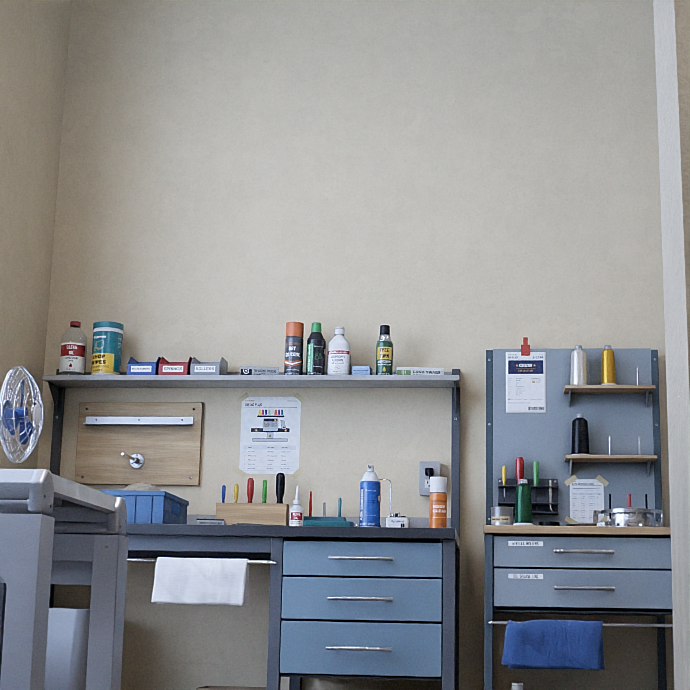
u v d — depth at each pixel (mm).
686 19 981
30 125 4688
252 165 4909
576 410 4530
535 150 4796
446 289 4721
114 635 3000
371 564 4043
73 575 3114
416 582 4015
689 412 920
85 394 4790
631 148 4757
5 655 2468
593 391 4491
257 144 4925
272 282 4801
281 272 4805
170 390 4757
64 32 5058
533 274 4697
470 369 4649
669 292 1024
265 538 4103
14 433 2968
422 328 4700
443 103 4876
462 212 4777
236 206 4881
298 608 4039
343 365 4567
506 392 4570
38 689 2495
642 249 4671
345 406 4671
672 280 1007
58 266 4910
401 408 4646
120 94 5034
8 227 4475
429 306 4715
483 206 4773
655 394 4511
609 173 4746
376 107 4903
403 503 4573
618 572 3945
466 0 4956
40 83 4791
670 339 1020
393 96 4905
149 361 4789
